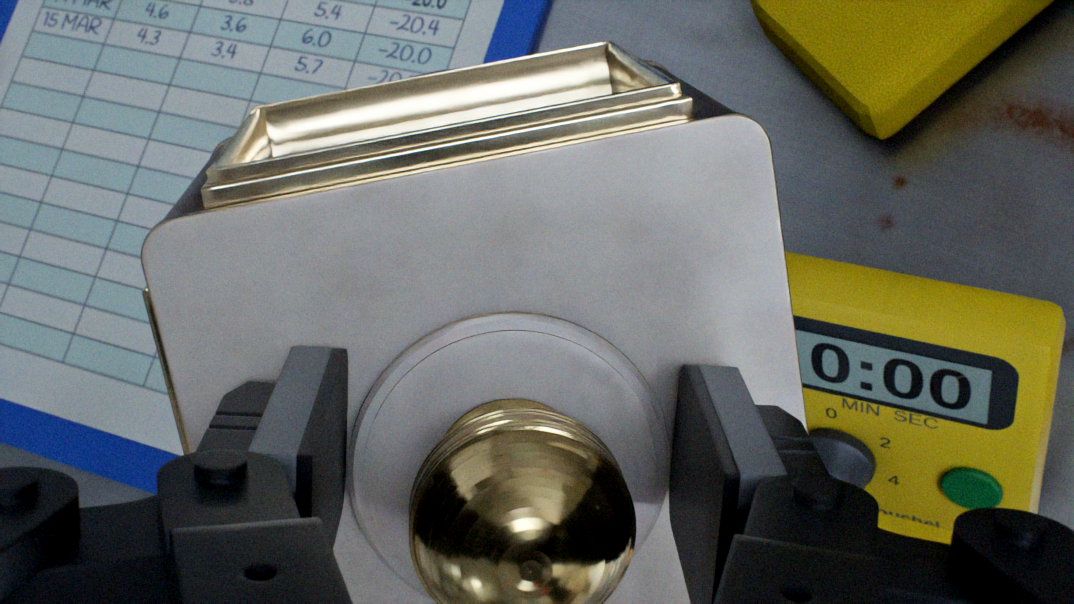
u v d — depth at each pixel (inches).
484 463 6.35
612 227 7.19
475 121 7.16
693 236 7.24
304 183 7.10
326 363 6.80
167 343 7.12
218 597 4.18
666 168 7.13
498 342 7.15
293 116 9.37
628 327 7.33
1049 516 15.03
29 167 20.75
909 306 12.90
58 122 20.81
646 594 7.74
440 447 6.66
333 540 6.87
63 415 19.33
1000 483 13.88
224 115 19.86
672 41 18.06
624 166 7.11
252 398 6.75
